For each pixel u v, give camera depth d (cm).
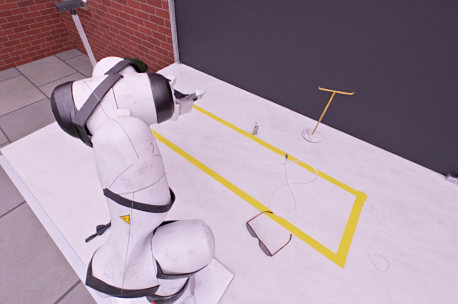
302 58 112.9
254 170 102.2
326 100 117.5
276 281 70.7
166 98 39.1
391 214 87.9
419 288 70.1
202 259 41.8
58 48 366.9
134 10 214.8
